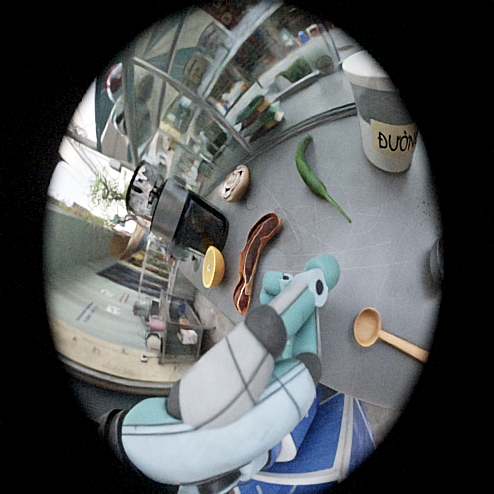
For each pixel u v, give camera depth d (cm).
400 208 5.7
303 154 15.8
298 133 20.5
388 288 6.3
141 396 68.1
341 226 11.8
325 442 15.1
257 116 26.1
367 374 5.6
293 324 5.6
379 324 5.8
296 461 14.4
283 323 5.5
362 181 9.9
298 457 15.6
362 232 9.6
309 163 17.2
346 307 9.6
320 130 16.1
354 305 9.0
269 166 25.4
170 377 100.6
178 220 24.1
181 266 62.9
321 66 10.0
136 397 62.7
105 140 47.5
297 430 21.9
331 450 10.7
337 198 12.7
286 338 5.3
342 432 13.7
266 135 30.4
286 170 21.0
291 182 19.5
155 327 109.2
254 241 19.6
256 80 89.0
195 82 20.5
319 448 14.4
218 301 27.4
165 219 22.5
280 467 14.7
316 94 17.9
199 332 153.8
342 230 11.6
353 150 11.0
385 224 7.3
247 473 11.4
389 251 6.7
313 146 17.0
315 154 16.4
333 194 13.2
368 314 7.3
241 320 20.6
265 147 28.8
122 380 57.6
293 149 20.8
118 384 53.5
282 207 19.9
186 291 246.3
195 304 235.4
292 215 18.0
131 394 61.1
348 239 10.9
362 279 8.8
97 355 51.0
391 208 6.7
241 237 26.6
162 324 117.1
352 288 9.5
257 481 18.1
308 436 23.3
